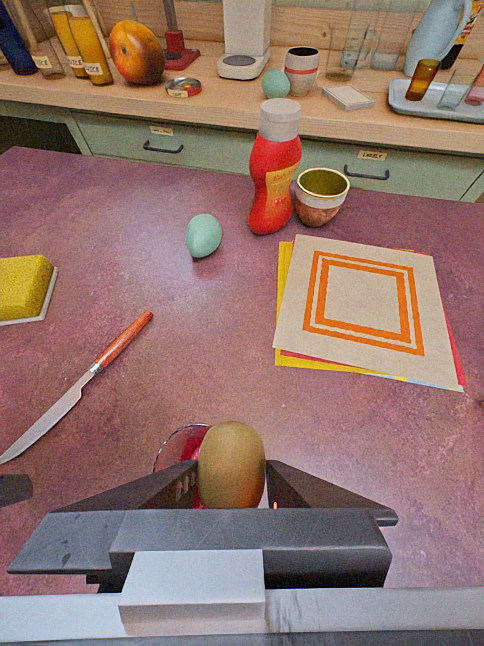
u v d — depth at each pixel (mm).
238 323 350
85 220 465
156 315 356
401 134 605
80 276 394
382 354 322
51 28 958
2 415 285
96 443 271
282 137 308
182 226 458
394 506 243
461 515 240
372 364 315
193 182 532
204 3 880
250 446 126
